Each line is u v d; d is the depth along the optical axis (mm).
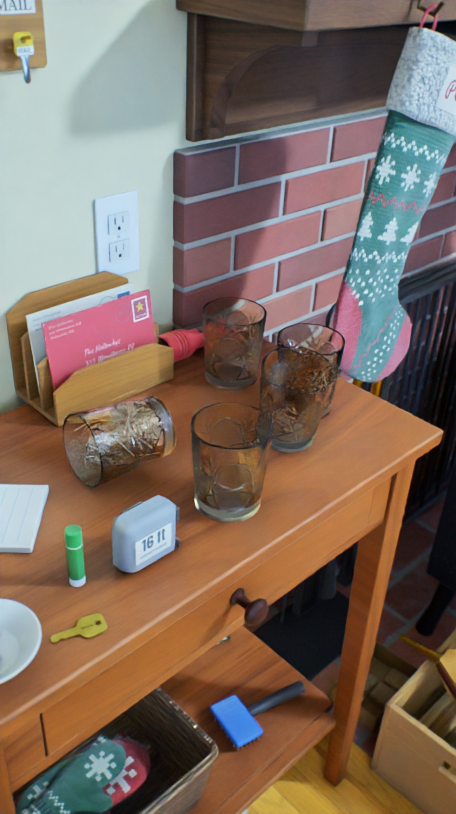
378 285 1067
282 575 900
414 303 1635
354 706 1285
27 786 1174
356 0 848
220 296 1189
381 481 922
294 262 1285
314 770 1437
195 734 1134
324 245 1330
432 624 1701
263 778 1209
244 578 838
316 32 875
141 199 1035
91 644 678
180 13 953
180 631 791
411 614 1774
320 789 1406
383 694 1559
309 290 1350
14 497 829
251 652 1415
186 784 1061
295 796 1392
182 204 1063
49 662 660
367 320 1084
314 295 1373
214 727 1281
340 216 1318
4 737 620
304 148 1180
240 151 1091
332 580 1654
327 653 1650
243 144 1090
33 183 911
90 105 920
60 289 991
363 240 1003
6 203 897
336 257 1365
